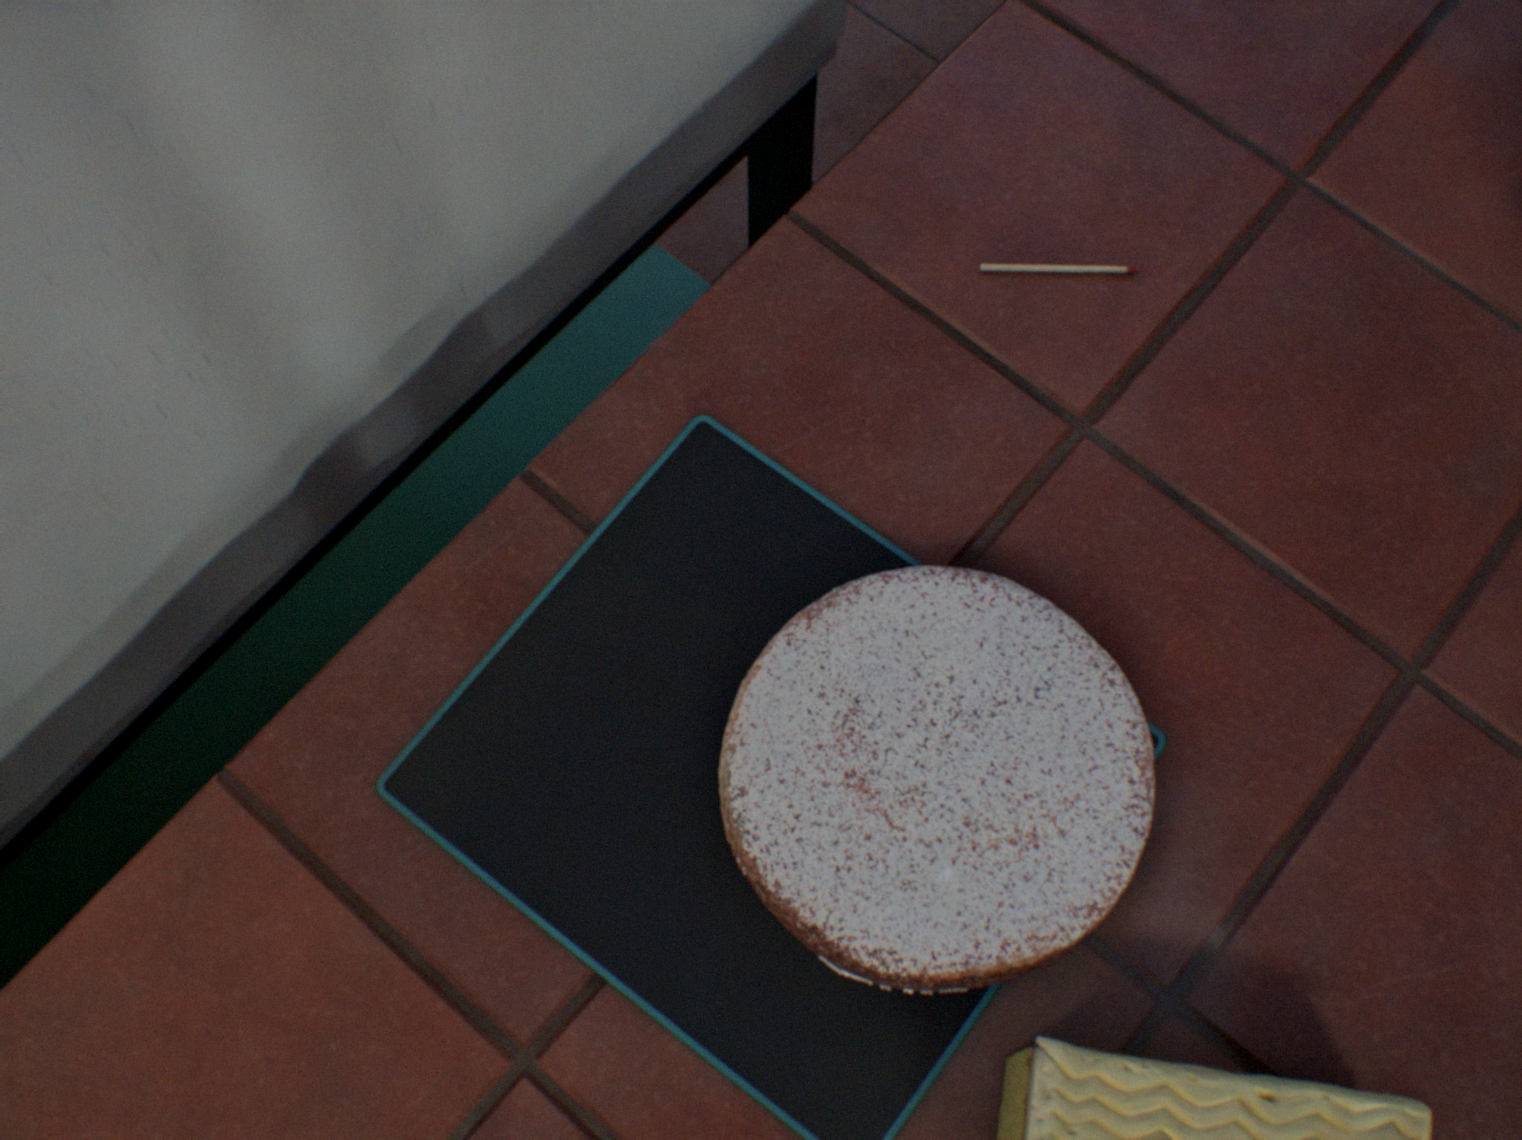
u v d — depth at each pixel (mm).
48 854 1544
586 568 883
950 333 950
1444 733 854
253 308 888
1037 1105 707
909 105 1011
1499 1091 782
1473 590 890
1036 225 977
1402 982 803
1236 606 882
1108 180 990
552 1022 795
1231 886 822
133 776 1575
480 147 962
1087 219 979
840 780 805
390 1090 778
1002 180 989
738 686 858
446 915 812
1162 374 938
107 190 728
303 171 837
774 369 936
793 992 796
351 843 826
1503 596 886
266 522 1036
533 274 1117
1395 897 820
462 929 809
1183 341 946
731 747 815
